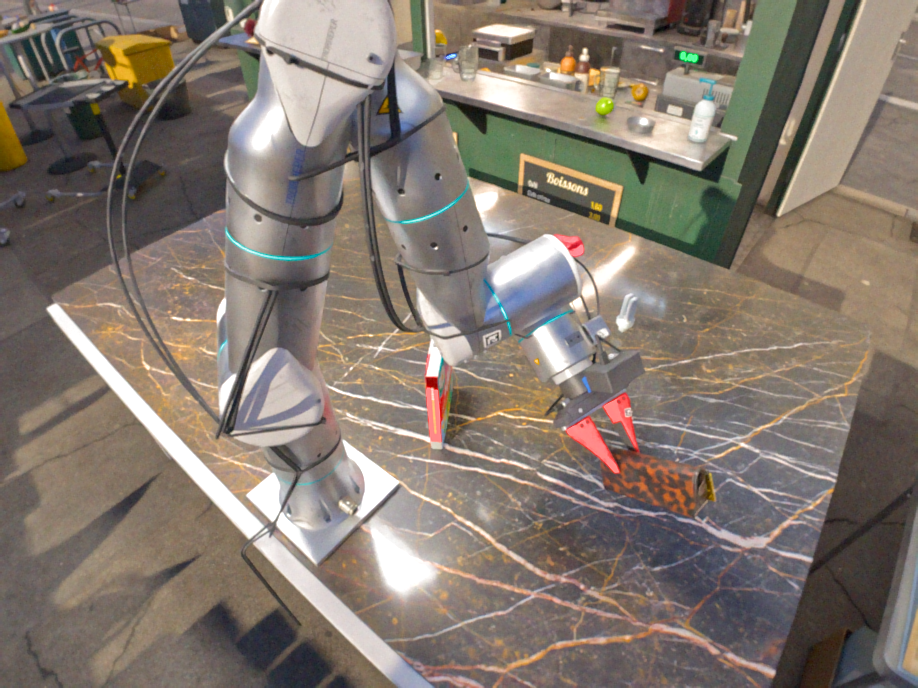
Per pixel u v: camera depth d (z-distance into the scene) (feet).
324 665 4.665
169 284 4.606
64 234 10.718
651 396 3.529
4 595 5.041
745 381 3.608
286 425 1.925
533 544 2.775
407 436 3.325
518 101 6.597
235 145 1.328
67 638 4.757
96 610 4.984
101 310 4.352
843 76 8.596
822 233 10.134
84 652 4.669
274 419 1.881
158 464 6.341
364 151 1.256
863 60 8.713
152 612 4.995
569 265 2.129
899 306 8.384
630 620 2.463
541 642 2.404
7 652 4.609
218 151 13.706
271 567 5.376
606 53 11.321
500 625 2.468
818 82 8.693
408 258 1.891
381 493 2.973
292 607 5.067
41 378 7.481
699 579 2.597
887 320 8.117
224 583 5.240
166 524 5.733
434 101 1.545
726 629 2.404
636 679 2.264
